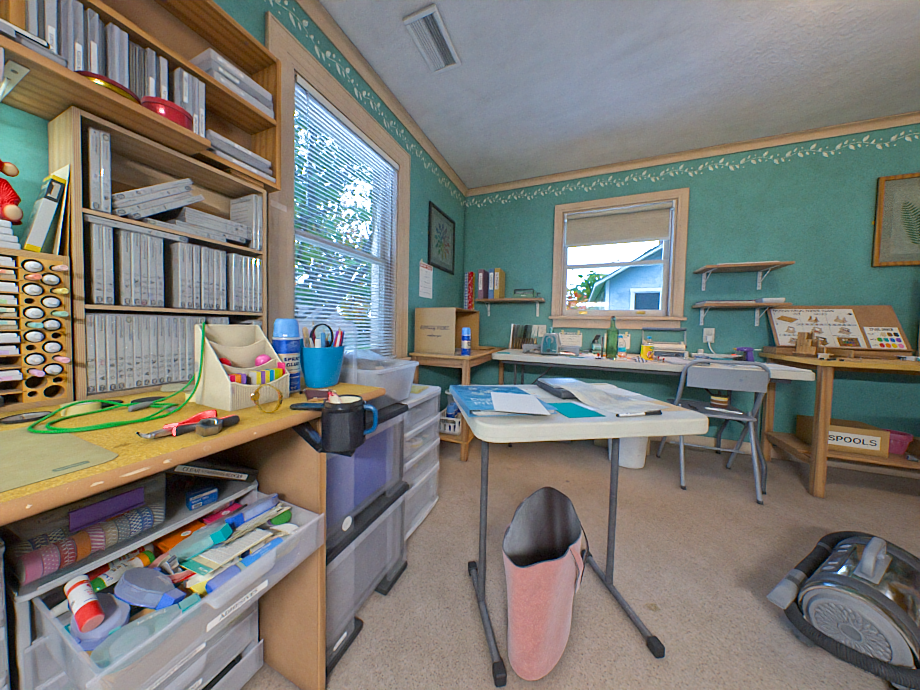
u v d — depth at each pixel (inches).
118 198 27.15
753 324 87.06
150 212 29.20
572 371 107.63
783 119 76.19
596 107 73.86
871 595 29.66
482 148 92.13
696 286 92.30
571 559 32.16
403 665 31.44
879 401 77.21
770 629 35.99
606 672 31.18
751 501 63.38
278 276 47.42
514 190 114.33
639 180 97.66
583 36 55.87
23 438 17.45
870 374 77.75
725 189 88.81
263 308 40.07
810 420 74.58
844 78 63.35
